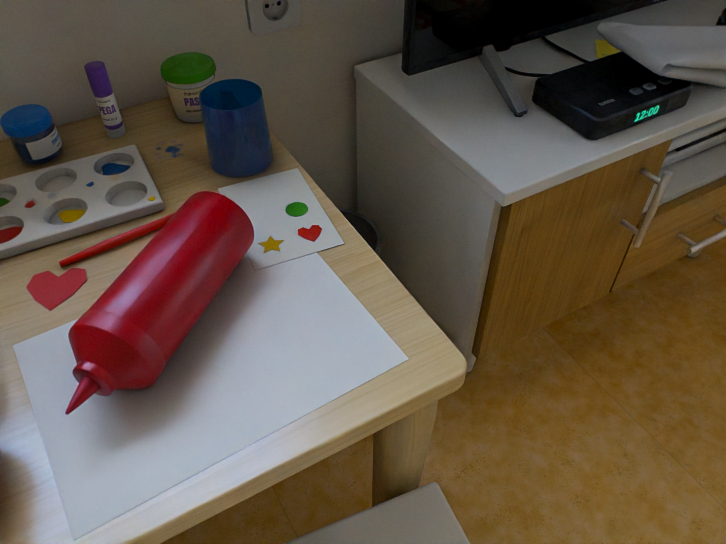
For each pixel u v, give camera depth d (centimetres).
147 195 70.1
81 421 51.3
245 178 74.5
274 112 101.4
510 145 82.6
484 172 78.4
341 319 58.9
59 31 77.9
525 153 81.3
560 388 112.6
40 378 54.3
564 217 86.1
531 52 101.2
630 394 111.6
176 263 53.7
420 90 92.9
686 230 110.3
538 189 78.3
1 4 73.0
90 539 44.6
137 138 80.7
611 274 106.0
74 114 85.4
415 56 82.9
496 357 117.5
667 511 96.6
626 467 101.7
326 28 96.5
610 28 86.5
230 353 56.1
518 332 102.0
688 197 104.0
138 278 51.8
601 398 111.0
